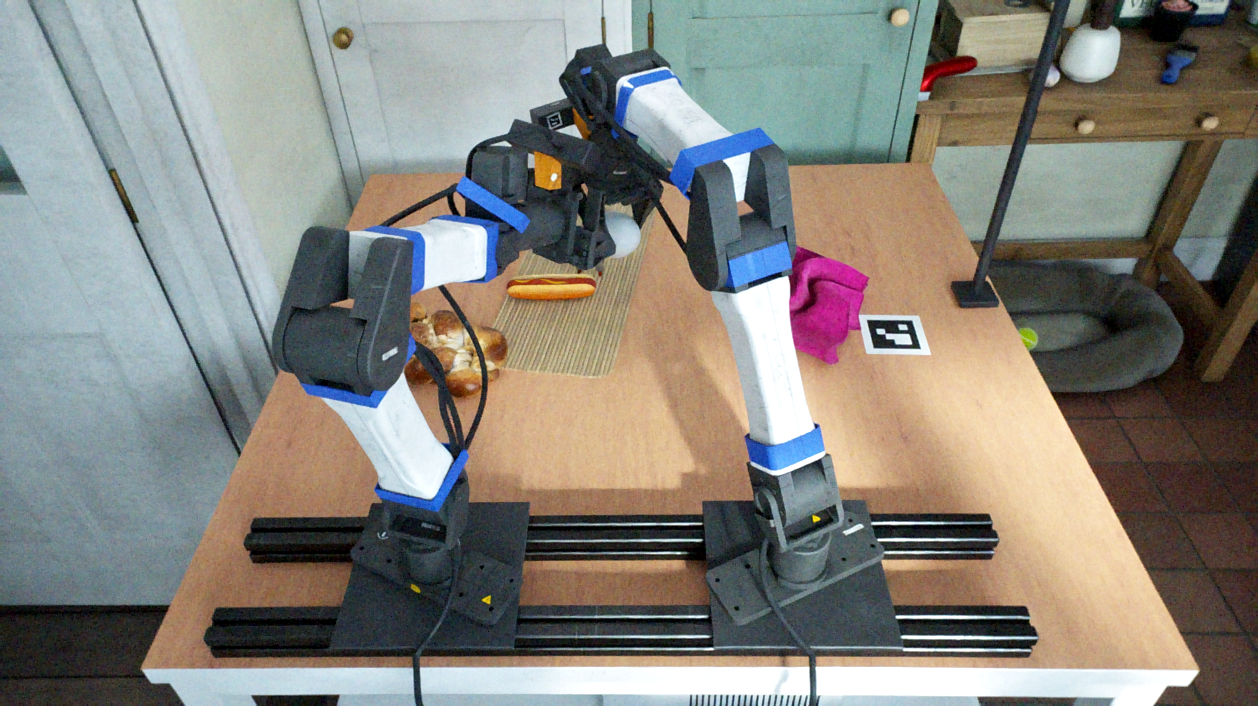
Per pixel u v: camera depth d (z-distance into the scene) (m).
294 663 0.966
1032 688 0.977
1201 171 2.457
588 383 1.297
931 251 1.526
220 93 1.379
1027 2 1.953
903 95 1.808
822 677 0.953
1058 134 1.958
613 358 1.332
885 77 1.784
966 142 1.977
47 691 1.837
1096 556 1.038
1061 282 2.563
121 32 1.169
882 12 1.700
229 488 1.164
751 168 0.835
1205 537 2.032
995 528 1.073
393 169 1.922
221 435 1.634
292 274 0.717
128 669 1.867
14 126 1.214
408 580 0.972
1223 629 1.855
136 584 1.925
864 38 1.733
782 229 0.845
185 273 1.409
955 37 1.967
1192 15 2.016
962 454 1.166
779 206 0.831
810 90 1.808
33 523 1.815
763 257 0.838
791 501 0.886
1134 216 2.649
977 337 1.347
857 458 1.166
